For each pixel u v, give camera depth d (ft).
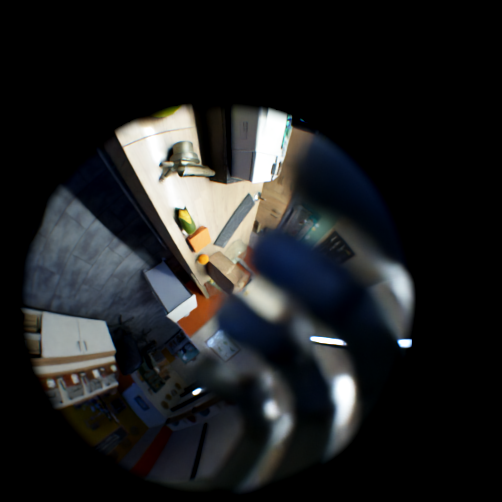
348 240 2.409
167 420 4.777
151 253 3.968
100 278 2.589
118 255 2.737
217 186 1.010
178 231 1.339
